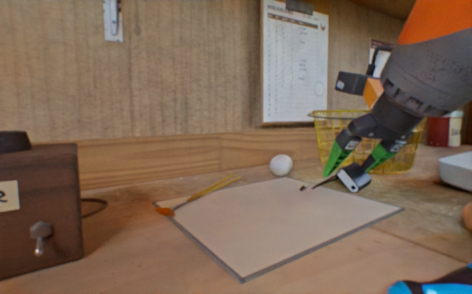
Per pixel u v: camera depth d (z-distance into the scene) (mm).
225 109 590
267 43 607
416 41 281
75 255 225
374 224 299
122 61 468
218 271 212
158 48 500
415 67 287
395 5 824
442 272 210
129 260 229
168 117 521
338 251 241
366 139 870
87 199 383
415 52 284
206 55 554
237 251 237
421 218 315
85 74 439
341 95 807
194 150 539
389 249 244
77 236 224
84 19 432
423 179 497
